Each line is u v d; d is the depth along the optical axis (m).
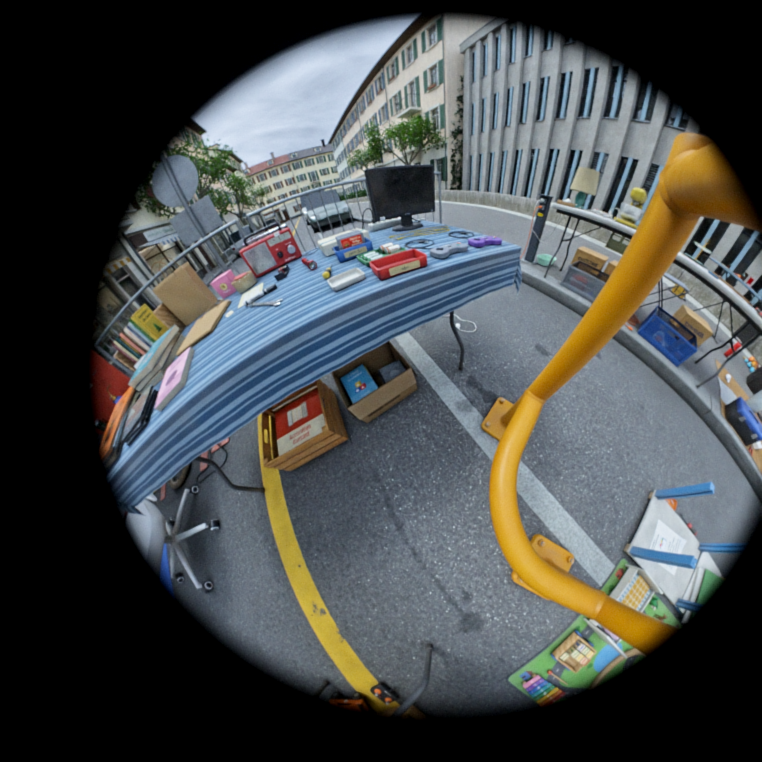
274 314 0.335
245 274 0.481
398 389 0.865
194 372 0.237
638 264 0.177
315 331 0.325
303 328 0.304
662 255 0.143
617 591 0.302
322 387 0.871
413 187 0.600
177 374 0.214
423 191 0.633
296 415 0.795
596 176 0.828
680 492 0.389
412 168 0.535
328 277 0.415
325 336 0.346
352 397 0.816
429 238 0.595
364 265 0.455
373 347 0.452
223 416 0.269
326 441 0.739
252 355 0.260
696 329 0.964
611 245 2.850
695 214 0.070
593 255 1.641
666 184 0.085
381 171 0.494
